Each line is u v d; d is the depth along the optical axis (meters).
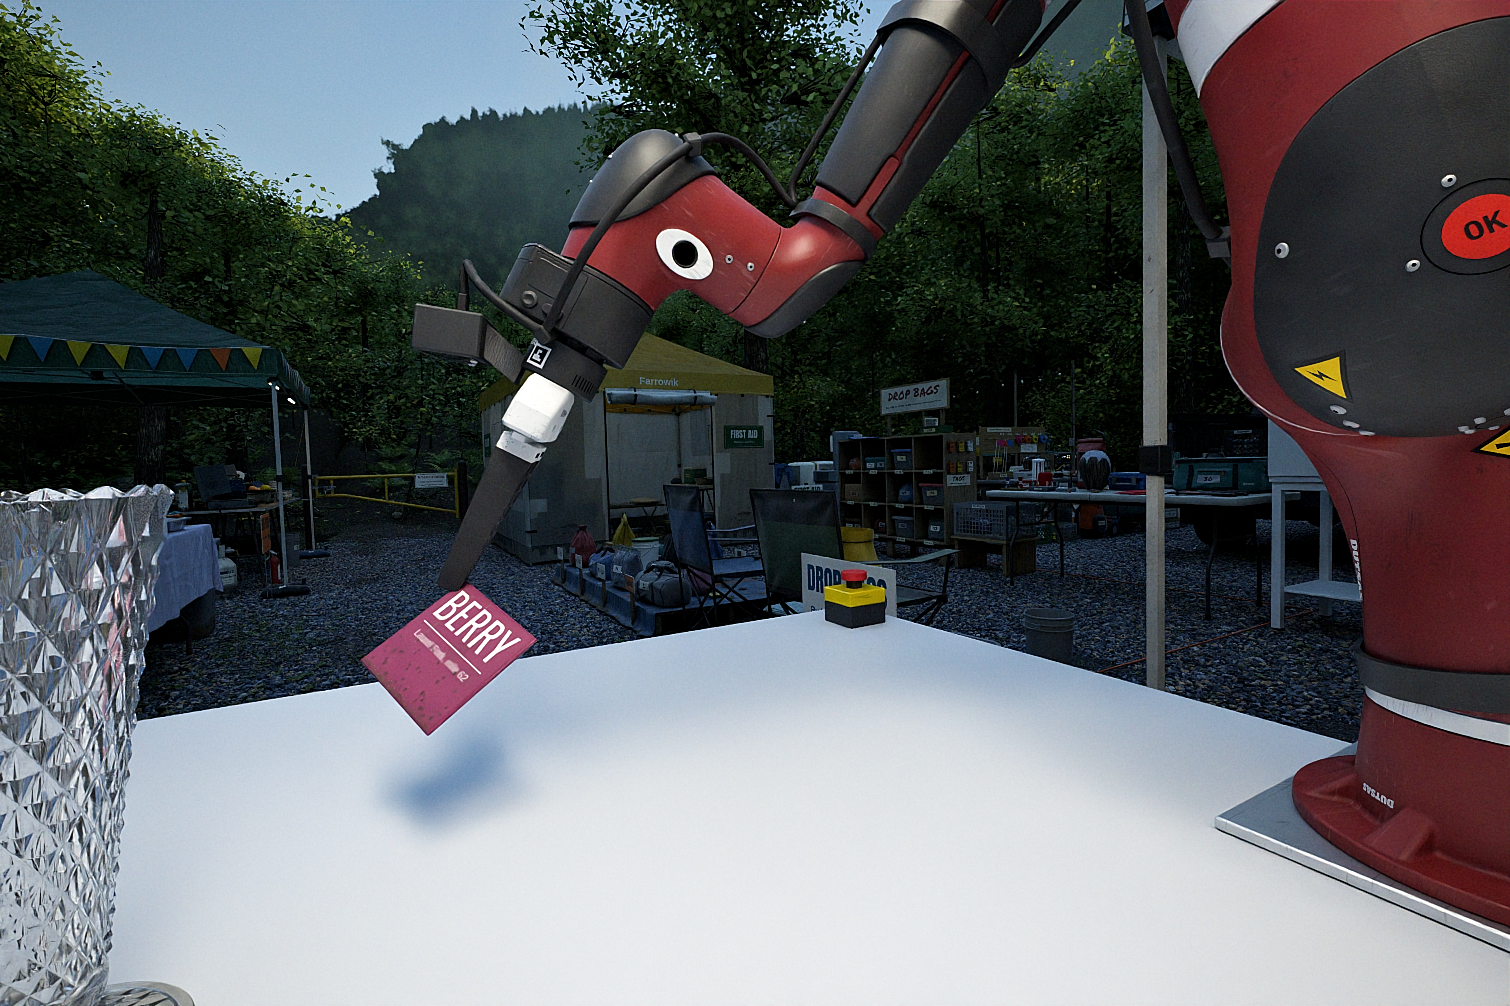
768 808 0.491
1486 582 0.367
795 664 0.837
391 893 0.405
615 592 4.672
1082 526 8.007
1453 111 0.231
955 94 0.493
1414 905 0.361
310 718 0.700
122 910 0.396
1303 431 0.415
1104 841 0.437
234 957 0.355
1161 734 0.599
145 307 5.935
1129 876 0.400
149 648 4.093
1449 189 0.233
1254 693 2.801
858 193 0.518
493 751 0.605
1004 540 5.657
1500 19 0.227
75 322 5.462
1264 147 0.275
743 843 0.447
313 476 8.963
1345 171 0.252
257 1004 0.323
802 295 0.546
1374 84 0.242
